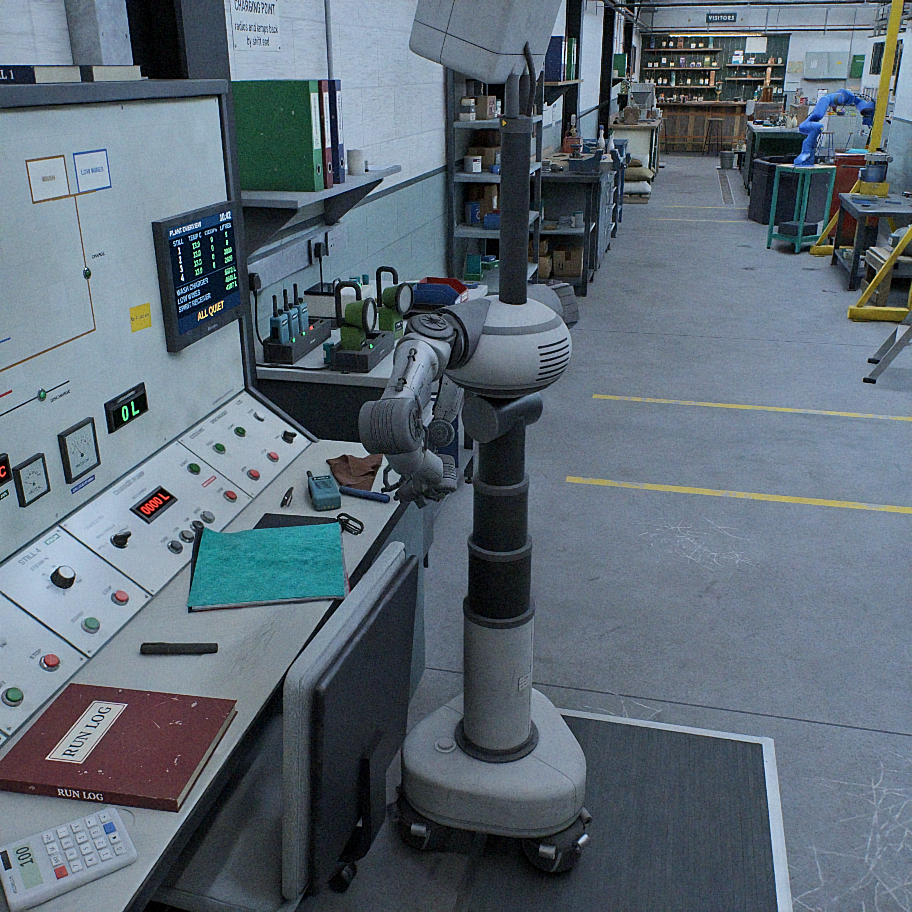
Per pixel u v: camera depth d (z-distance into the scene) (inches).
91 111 66.79
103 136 68.41
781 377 212.63
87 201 67.23
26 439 63.02
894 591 126.09
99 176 68.35
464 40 59.65
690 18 803.64
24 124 60.21
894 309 256.69
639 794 90.89
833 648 113.81
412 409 56.68
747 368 219.02
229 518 78.77
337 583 68.76
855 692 105.82
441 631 117.48
